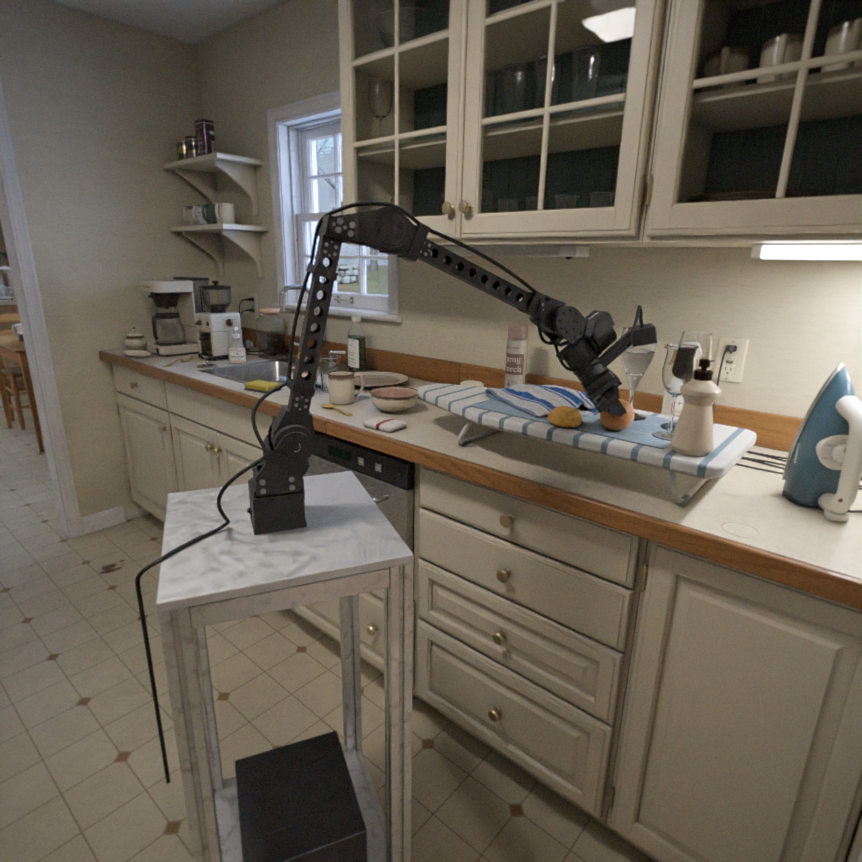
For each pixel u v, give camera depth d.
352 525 0.988
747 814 1.039
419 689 1.621
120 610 2.199
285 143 2.476
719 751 1.050
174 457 2.467
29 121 2.308
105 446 2.792
